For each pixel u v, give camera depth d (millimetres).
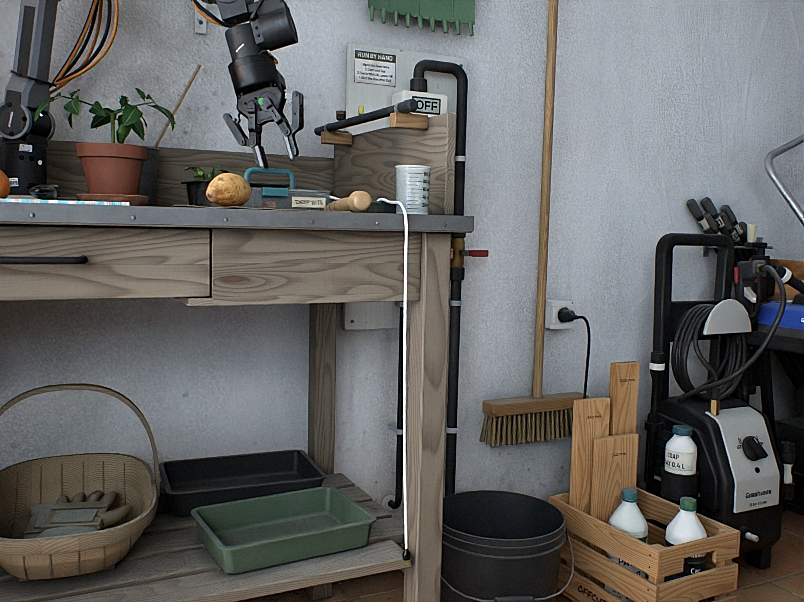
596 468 1742
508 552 1520
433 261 1217
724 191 2278
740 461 1860
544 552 1544
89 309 1531
